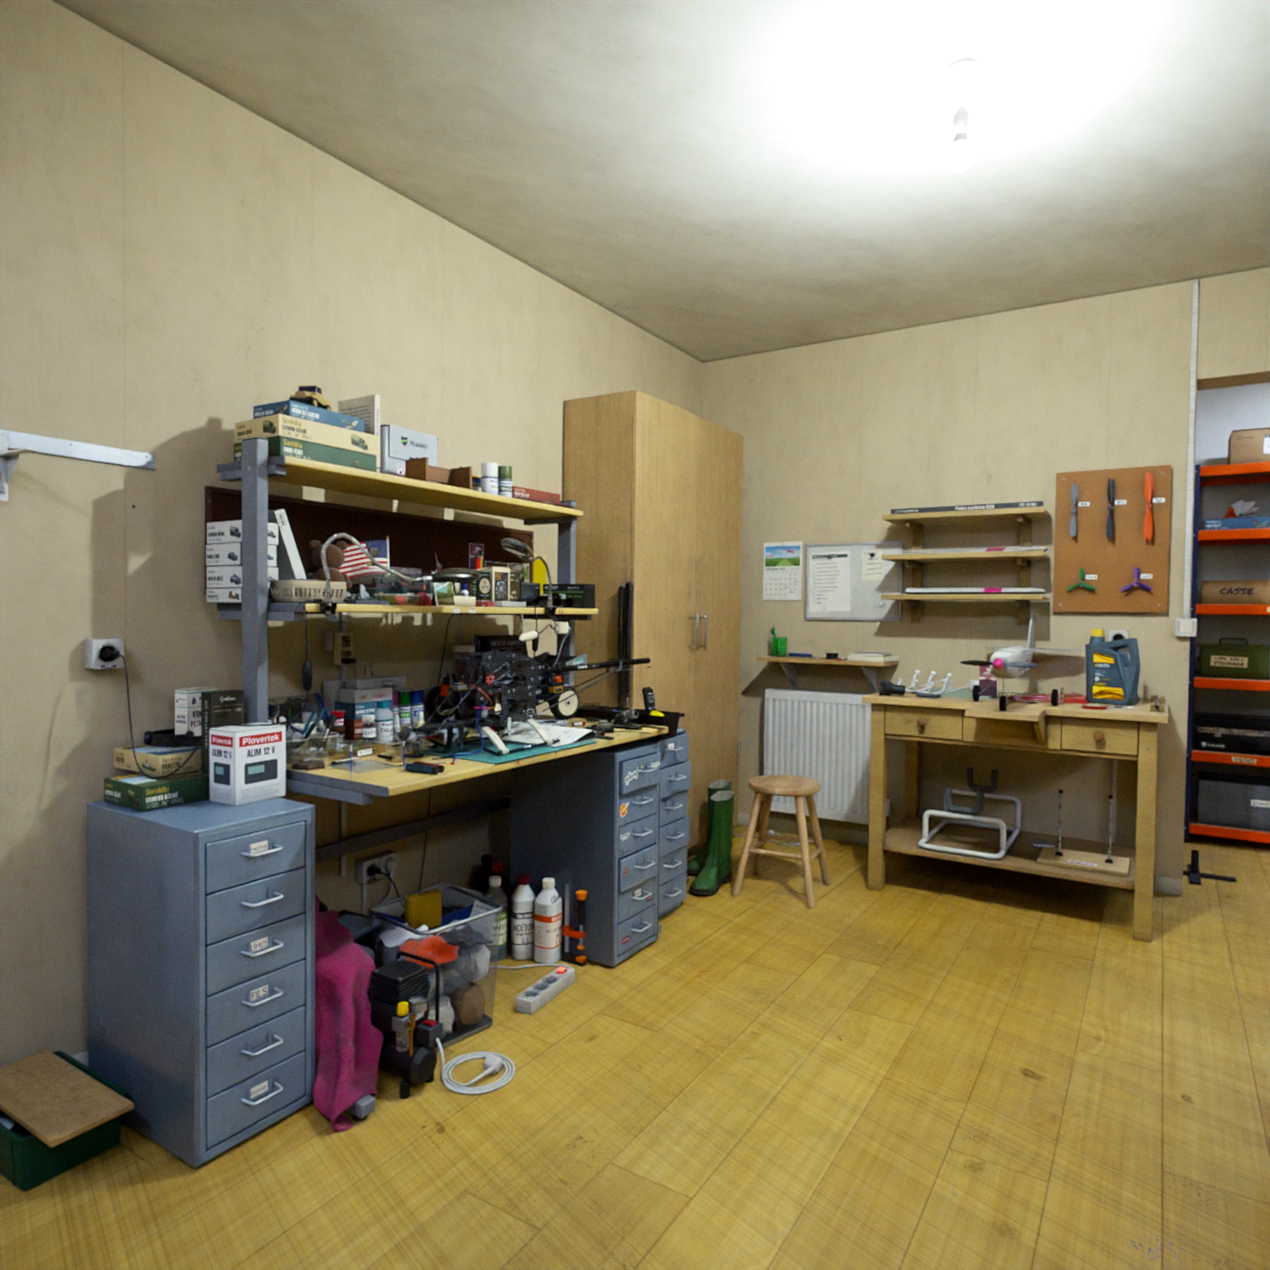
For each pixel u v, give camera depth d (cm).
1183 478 338.8
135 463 205.4
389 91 220.1
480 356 308.3
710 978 259.0
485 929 229.3
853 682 413.0
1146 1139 181.5
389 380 272.7
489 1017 229.6
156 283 209.4
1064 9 187.5
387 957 229.5
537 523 310.6
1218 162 249.4
